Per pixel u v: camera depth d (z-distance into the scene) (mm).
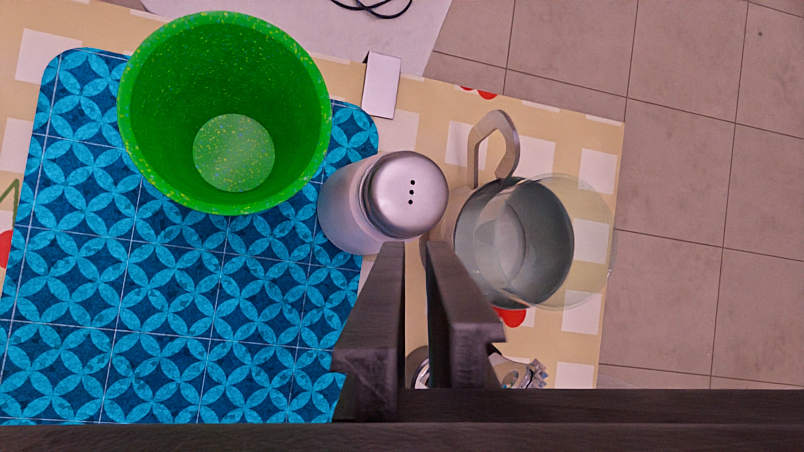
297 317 338
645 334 1266
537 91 1217
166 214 321
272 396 333
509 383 268
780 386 1355
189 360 322
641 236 1272
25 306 302
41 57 311
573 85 1240
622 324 1251
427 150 366
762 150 1365
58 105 309
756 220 1354
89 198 312
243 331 330
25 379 301
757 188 1358
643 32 1290
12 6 309
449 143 371
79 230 310
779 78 1385
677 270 1293
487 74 1188
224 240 329
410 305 360
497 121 305
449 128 371
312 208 343
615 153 403
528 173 385
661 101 1297
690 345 1295
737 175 1344
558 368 385
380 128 359
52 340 305
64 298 307
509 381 269
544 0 1228
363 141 352
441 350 62
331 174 346
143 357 316
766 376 1346
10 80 307
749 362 1335
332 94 352
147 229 318
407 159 245
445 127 370
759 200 1358
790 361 1365
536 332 382
